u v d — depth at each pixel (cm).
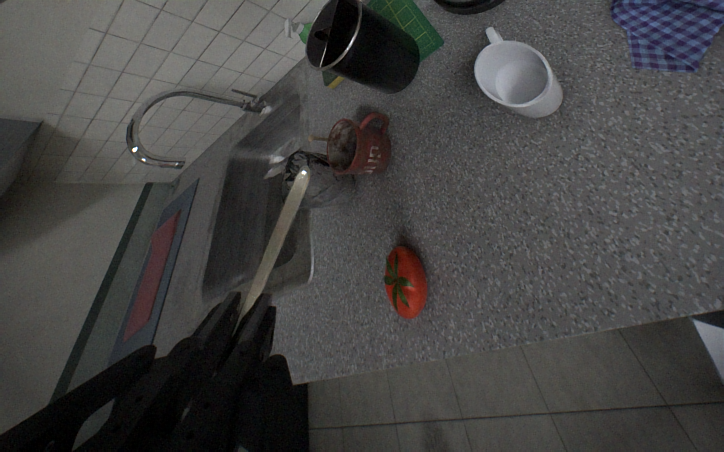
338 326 33.4
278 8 65.0
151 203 110.4
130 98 73.9
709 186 19.1
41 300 78.3
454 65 39.8
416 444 76.5
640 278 19.3
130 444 7.8
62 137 78.1
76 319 80.3
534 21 34.3
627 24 26.9
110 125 79.8
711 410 50.4
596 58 27.6
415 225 32.6
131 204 105.9
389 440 81.0
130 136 53.1
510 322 22.9
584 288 20.9
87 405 8.9
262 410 9.2
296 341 36.5
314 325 35.8
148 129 85.9
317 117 59.4
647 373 56.8
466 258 27.3
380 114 39.4
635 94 24.2
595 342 63.3
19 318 74.2
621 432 55.7
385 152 39.2
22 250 81.7
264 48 73.4
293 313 39.1
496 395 70.2
